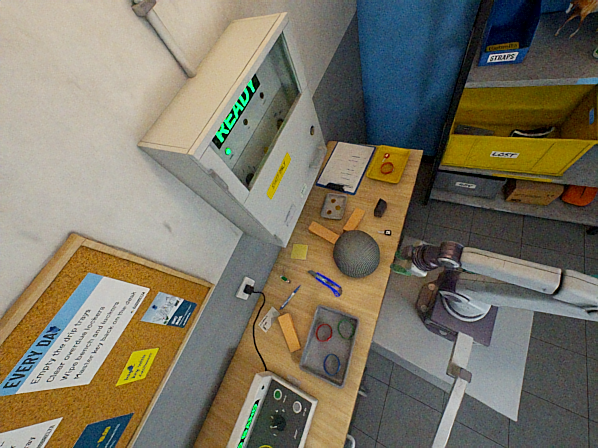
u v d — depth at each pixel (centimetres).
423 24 132.4
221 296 88.7
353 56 149.3
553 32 106.4
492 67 107.7
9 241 39.3
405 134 202.0
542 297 48.8
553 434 130.2
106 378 56.1
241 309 102.4
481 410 140.9
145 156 54.1
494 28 115.4
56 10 38.4
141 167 53.9
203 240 74.9
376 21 139.3
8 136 36.9
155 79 52.4
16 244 40.1
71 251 44.4
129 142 50.7
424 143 202.6
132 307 57.4
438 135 190.4
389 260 103.3
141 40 48.7
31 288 41.8
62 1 38.8
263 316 108.5
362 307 98.2
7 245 39.3
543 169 135.4
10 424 43.6
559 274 43.0
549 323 149.0
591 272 154.2
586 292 40.9
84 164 45.0
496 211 185.2
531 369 142.5
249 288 98.4
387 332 100.3
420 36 137.6
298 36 94.5
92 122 44.7
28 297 41.0
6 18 34.7
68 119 41.9
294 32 91.7
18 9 35.4
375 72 165.4
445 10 124.3
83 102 43.1
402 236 197.6
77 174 44.5
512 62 104.9
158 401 73.8
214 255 80.8
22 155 38.4
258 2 73.0
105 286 51.1
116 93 46.9
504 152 134.4
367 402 156.9
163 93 54.5
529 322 89.0
